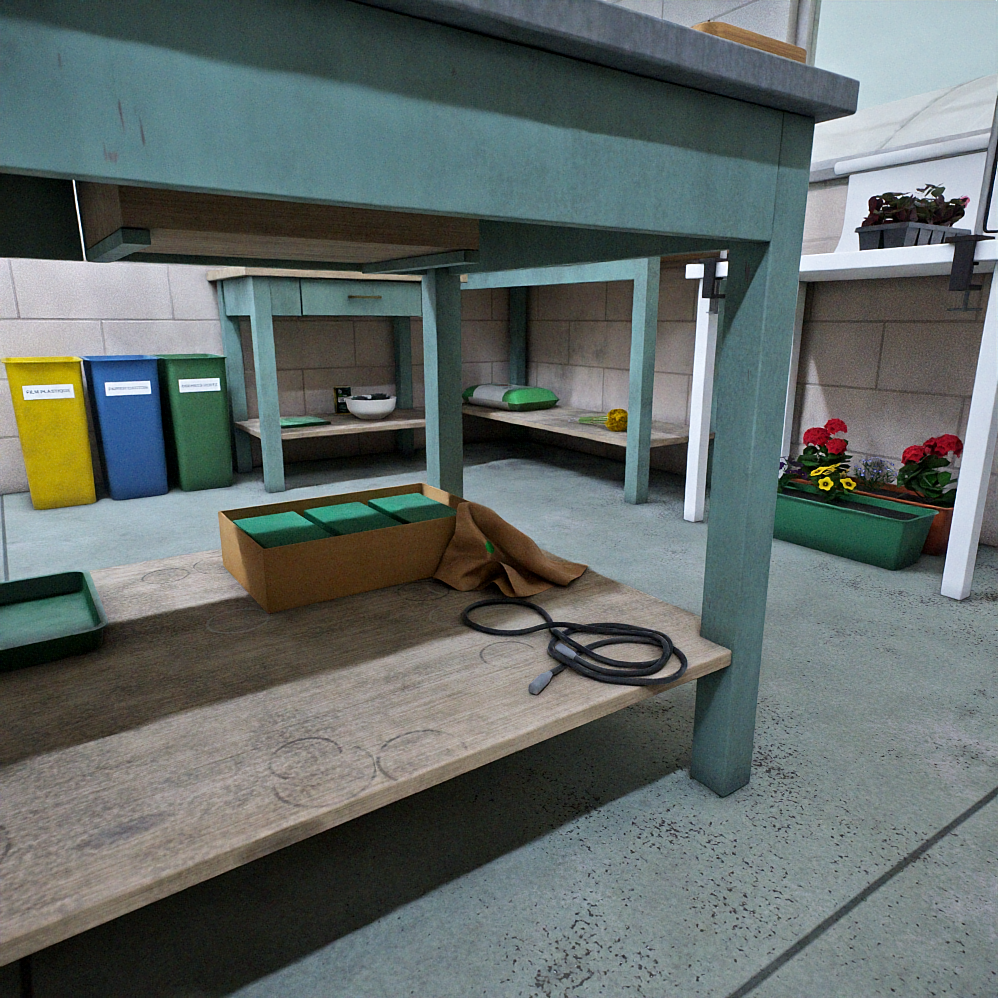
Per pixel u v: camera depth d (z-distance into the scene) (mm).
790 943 772
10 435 2661
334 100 520
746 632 951
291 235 939
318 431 2771
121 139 454
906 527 1837
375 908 814
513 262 1275
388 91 541
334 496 1361
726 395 900
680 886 845
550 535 2191
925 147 2048
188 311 2909
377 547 1145
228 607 1089
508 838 921
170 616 1057
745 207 785
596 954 756
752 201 789
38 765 710
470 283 3243
